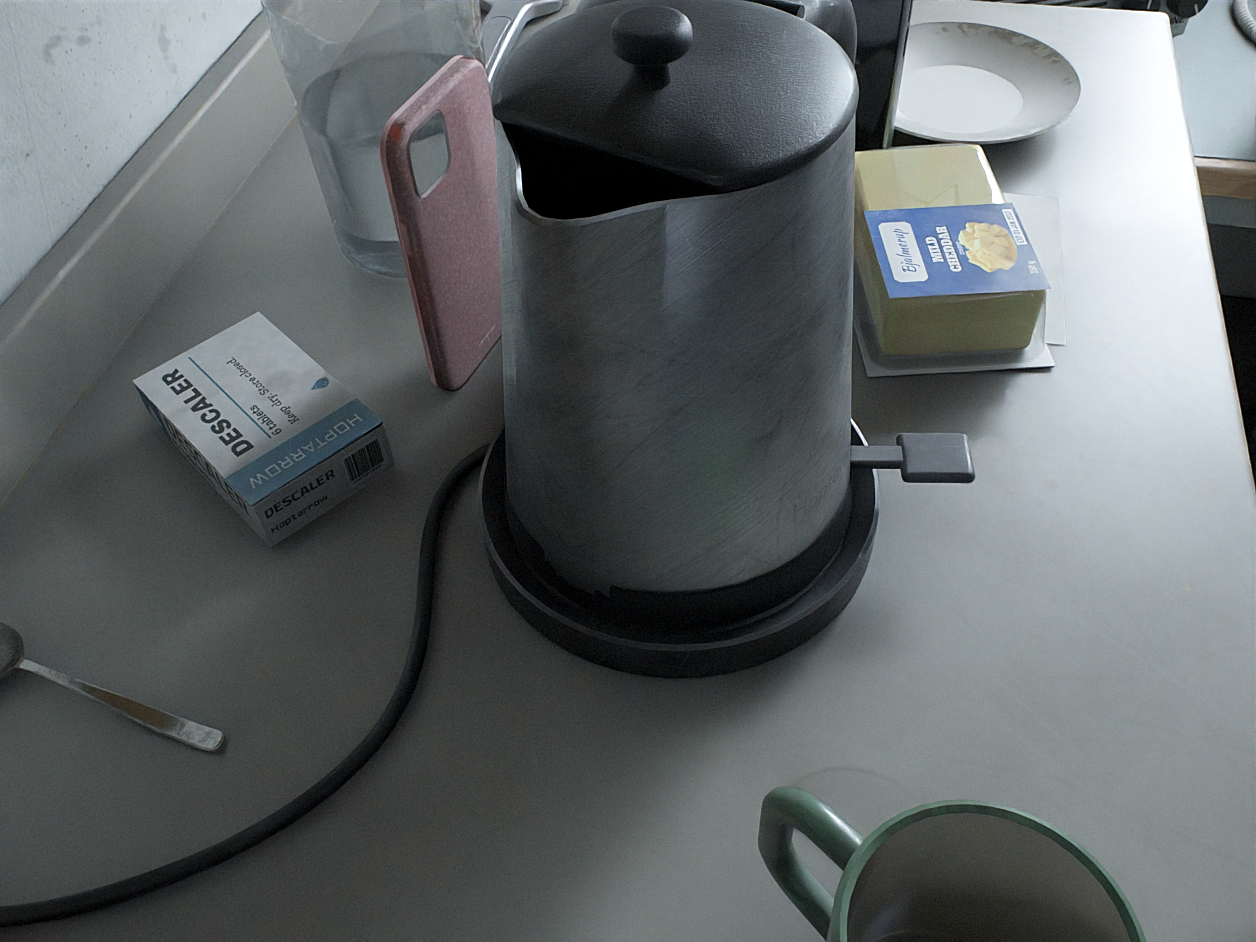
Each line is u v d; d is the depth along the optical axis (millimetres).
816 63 351
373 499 526
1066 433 535
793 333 367
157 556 509
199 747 442
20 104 539
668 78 341
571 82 348
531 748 438
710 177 320
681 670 450
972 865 340
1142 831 406
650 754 434
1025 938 351
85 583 501
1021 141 696
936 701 444
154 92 638
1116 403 546
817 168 334
